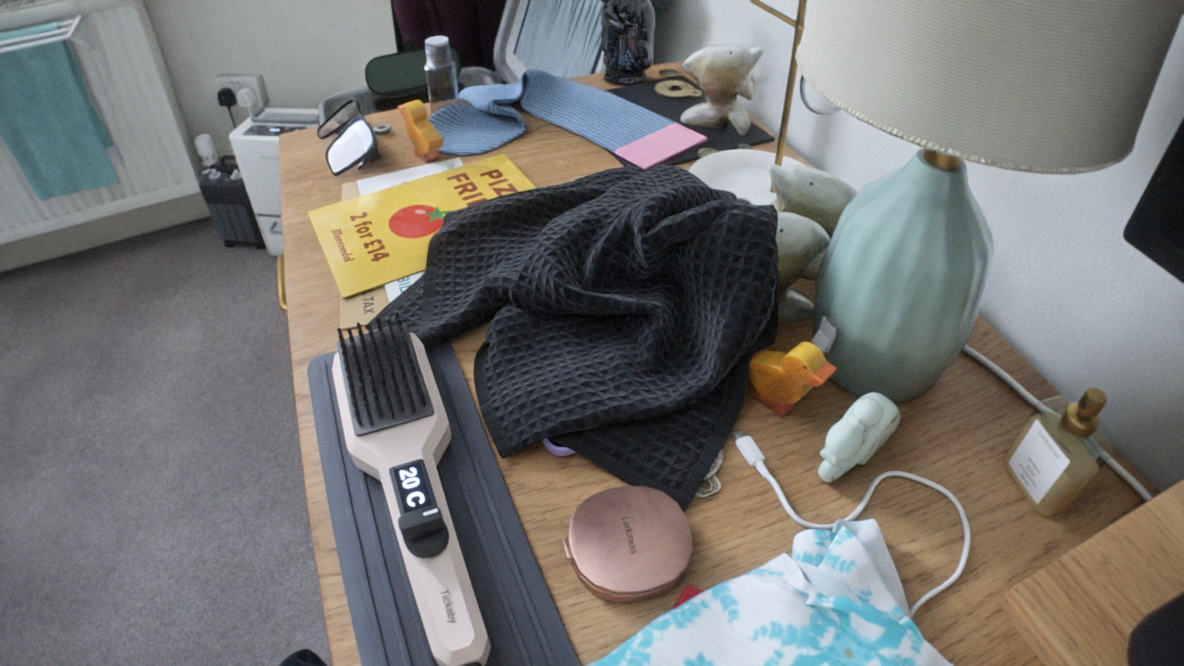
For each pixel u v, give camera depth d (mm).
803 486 434
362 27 1599
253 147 1599
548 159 735
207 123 1866
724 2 842
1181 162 259
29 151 1535
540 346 513
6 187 1611
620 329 520
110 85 1572
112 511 1251
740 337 459
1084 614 274
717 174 695
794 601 349
